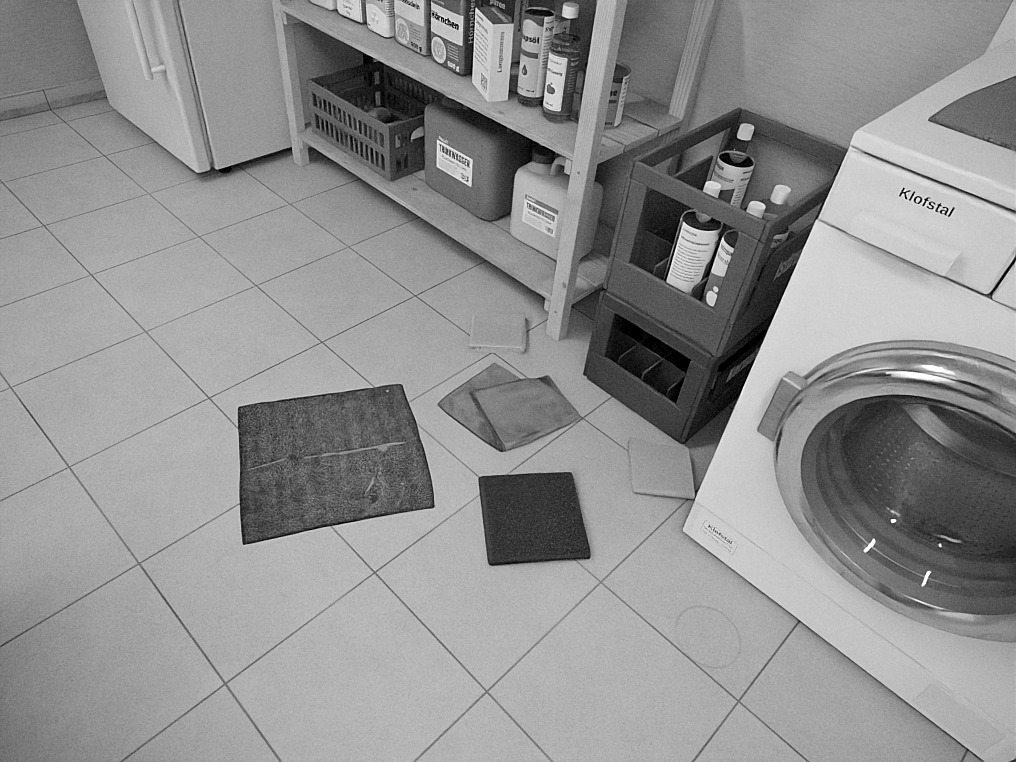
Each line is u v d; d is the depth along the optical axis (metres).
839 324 0.992
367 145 2.283
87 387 1.617
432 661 1.224
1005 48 1.123
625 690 1.215
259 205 2.215
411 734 1.138
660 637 1.288
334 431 1.578
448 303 1.937
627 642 1.276
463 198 2.034
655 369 1.655
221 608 1.265
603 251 1.961
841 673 1.267
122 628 1.226
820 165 1.556
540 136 1.582
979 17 1.253
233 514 1.405
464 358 1.783
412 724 1.149
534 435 1.597
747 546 1.325
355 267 2.023
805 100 1.518
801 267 0.993
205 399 1.618
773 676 1.253
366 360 1.750
